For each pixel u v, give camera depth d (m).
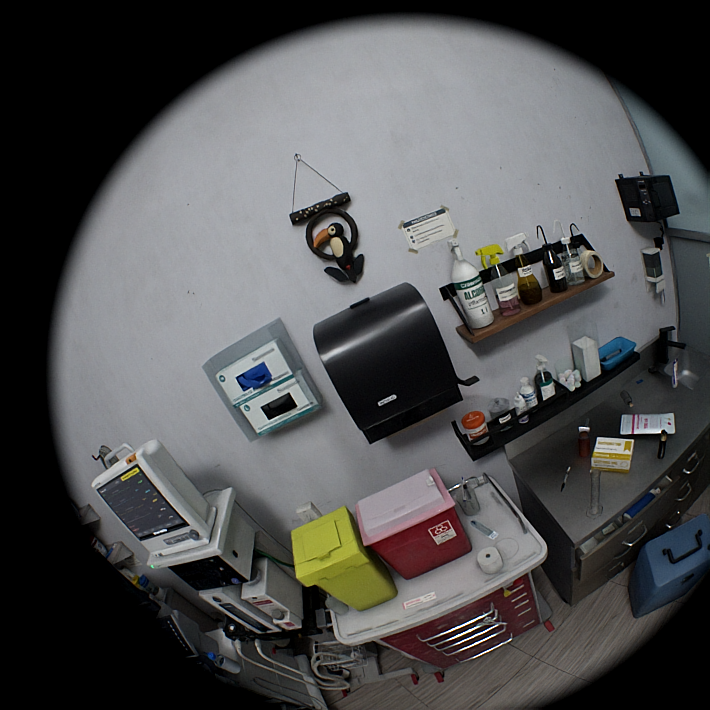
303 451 1.152
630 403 1.238
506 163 0.940
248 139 0.737
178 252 0.813
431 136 0.863
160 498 0.626
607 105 0.879
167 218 0.757
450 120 0.849
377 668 1.259
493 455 1.350
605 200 1.056
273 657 1.142
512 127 0.888
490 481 1.155
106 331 0.808
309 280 0.958
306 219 0.889
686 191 0.886
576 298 1.180
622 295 1.230
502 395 1.252
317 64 0.668
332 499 1.255
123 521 0.621
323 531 0.873
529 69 0.784
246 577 0.796
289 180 0.829
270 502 1.201
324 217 0.899
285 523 1.254
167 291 0.845
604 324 1.257
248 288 0.920
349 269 0.944
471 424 1.143
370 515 0.892
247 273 0.903
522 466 1.282
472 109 0.842
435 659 1.039
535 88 0.826
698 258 1.035
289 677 0.982
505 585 0.867
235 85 0.625
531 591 0.967
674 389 1.177
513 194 0.987
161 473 0.642
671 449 0.945
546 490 1.120
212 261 0.858
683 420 1.012
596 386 1.176
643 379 1.349
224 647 0.938
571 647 1.059
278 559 1.020
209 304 0.902
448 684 1.124
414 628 0.854
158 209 0.733
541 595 1.461
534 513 1.311
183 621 0.842
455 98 0.816
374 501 0.939
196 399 0.993
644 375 1.368
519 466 1.289
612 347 1.288
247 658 0.855
